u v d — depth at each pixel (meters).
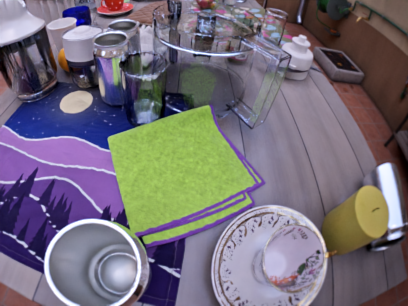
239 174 0.244
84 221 0.109
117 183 0.252
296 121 0.315
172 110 0.358
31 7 1.556
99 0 1.766
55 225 0.202
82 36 0.352
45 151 0.292
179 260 0.171
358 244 0.102
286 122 0.316
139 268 0.086
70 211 0.219
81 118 0.349
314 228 0.153
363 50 1.446
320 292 0.099
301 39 0.387
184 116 0.318
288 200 0.208
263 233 0.175
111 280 0.149
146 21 0.662
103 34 0.336
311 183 0.219
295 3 2.655
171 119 0.314
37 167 0.269
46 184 0.247
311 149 0.264
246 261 0.155
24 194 0.232
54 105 0.379
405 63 0.846
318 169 0.234
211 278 0.151
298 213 0.173
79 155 0.288
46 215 0.212
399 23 0.878
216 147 0.280
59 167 0.270
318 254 0.107
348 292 0.078
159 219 0.202
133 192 0.232
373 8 1.218
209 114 0.319
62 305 0.127
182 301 0.135
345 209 0.138
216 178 0.241
